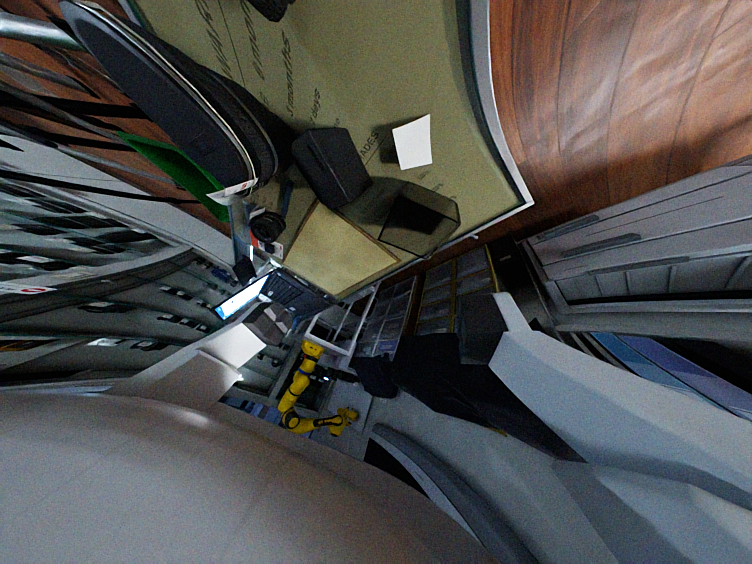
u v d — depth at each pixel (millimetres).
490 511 595
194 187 905
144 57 120
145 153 796
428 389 871
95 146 1138
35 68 795
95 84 1101
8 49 1159
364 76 148
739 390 388
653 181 721
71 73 1113
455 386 699
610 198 761
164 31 185
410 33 133
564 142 658
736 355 402
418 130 158
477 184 191
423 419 967
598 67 577
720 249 469
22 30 736
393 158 195
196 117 130
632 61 574
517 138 664
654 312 644
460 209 228
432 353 878
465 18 130
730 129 649
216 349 57
